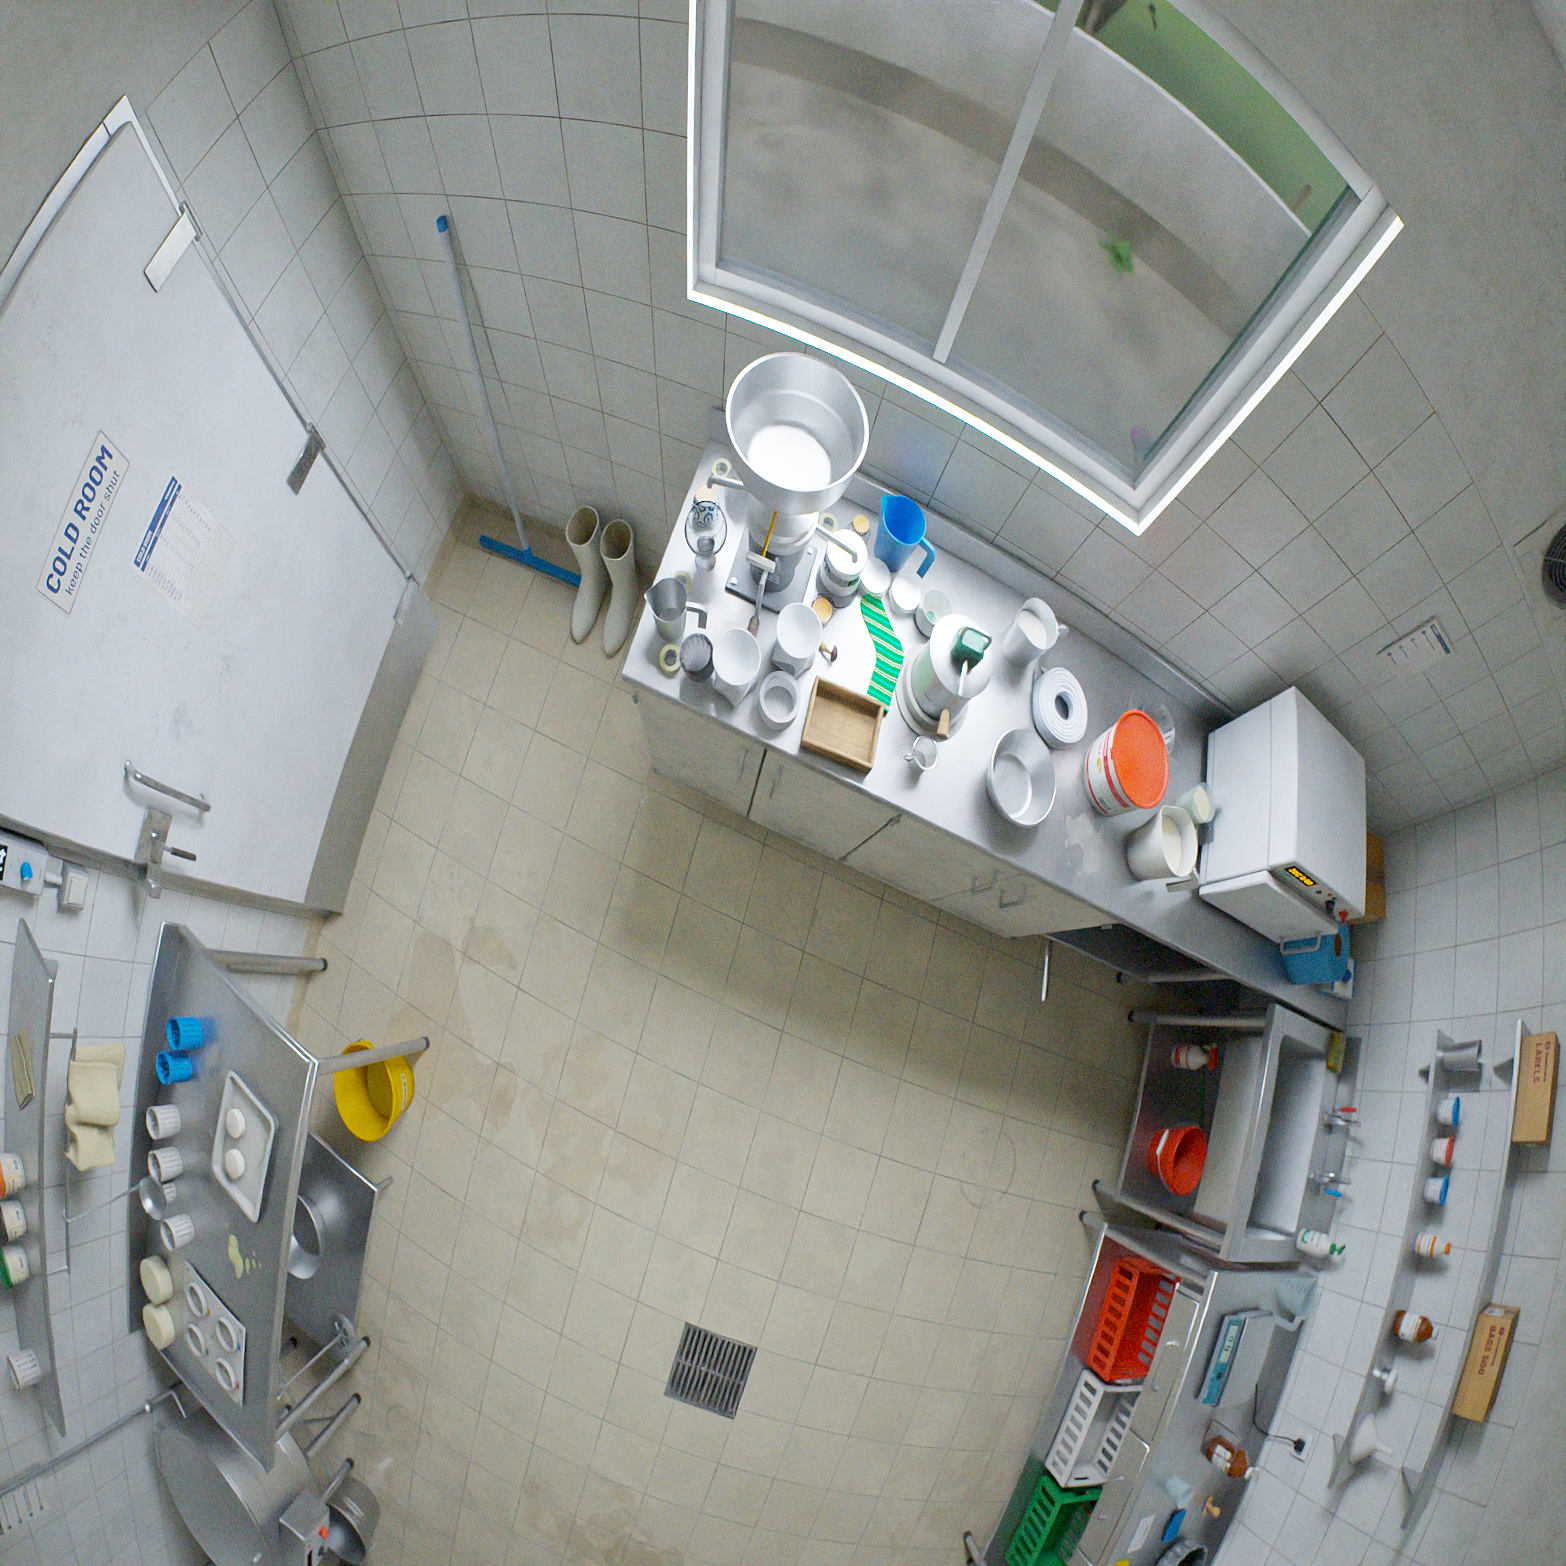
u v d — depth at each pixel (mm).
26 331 296
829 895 2229
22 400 340
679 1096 2033
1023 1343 1919
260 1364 941
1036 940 2271
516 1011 2028
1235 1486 995
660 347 1355
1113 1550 989
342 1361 1442
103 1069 721
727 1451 1744
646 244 1101
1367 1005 1336
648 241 1093
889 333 1180
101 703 737
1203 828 1463
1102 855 1432
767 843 2245
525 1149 1930
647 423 1618
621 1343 1810
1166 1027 2045
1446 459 516
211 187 647
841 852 2021
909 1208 2018
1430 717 939
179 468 826
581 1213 1905
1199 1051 1876
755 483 1032
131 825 883
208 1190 1033
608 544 2092
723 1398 1811
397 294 1377
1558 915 520
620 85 790
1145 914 1413
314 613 1490
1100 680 1536
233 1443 868
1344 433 675
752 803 1947
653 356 1388
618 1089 2015
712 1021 2098
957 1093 2123
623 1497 1647
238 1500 720
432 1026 1975
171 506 834
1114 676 1545
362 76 751
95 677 707
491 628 2302
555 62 757
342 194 1051
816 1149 2039
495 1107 1947
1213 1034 2197
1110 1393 1690
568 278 1233
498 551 2337
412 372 1694
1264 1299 1194
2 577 393
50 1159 574
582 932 2113
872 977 2184
